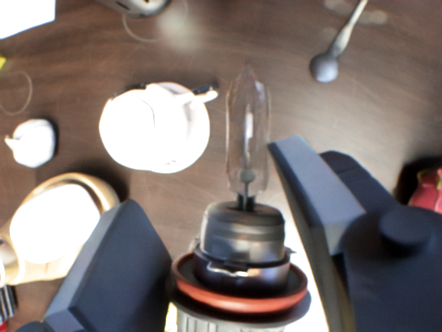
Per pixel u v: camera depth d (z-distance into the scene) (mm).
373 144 195
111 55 237
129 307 57
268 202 261
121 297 55
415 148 177
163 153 222
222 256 59
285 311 58
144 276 65
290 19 165
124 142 222
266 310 56
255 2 166
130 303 57
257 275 57
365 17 134
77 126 290
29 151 284
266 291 59
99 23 221
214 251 60
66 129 296
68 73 261
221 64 211
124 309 55
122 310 55
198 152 257
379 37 139
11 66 273
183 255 74
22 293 443
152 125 198
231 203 63
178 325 68
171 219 306
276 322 56
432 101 147
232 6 175
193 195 285
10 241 259
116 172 302
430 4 89
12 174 350
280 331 60
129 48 228
